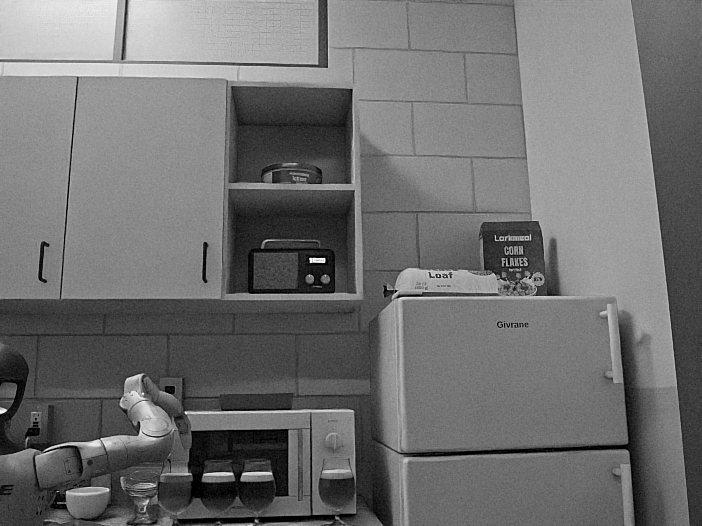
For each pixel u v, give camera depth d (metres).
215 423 1.623
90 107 1.855
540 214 2.179
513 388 1.526
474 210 2.244
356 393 2.082
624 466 1.454
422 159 2.263
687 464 0.642
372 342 2.026
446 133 2.291
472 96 2.330
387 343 1.716
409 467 1.467
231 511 1.585
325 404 2.066
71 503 1.608
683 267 0.654
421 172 2.253
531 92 2.255
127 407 1.369
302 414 1.647
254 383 2.059
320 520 1.609
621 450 1.524
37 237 1.767
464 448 1.489
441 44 2.360
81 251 1.771
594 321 1.577
